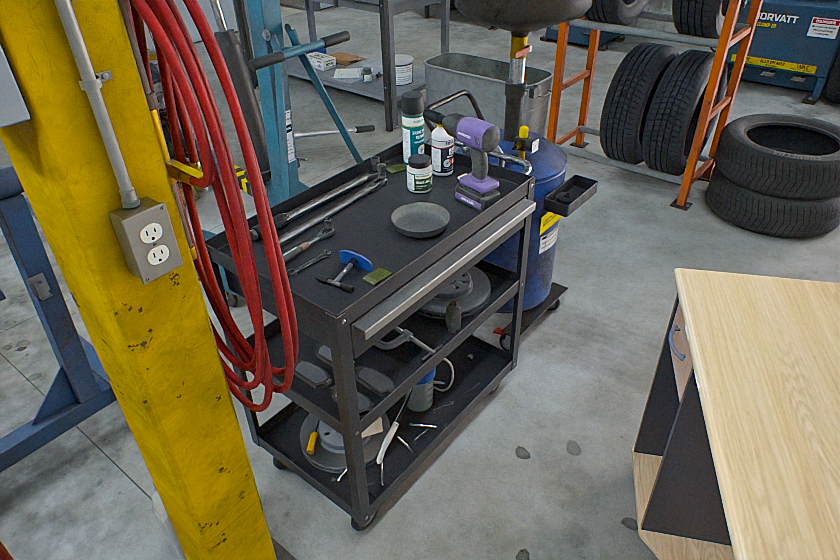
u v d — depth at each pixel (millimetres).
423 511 1847
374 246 1526
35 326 2591
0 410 2214
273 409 2187
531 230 2133
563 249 2984
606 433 2071
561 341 2447
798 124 3162
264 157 2406
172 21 853
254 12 2009
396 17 6799
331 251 1511
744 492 1036
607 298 2665
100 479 1966
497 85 3703
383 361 1688
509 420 2124
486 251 1661
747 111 4358
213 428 1242
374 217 1641
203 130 903
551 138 3596
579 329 2504
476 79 3777
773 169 2848
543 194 2066
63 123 816
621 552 1733
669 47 3199
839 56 4128
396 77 4313
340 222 1624
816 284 1495
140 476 1971
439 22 6584
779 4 4330
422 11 7001
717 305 1438
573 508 1846
